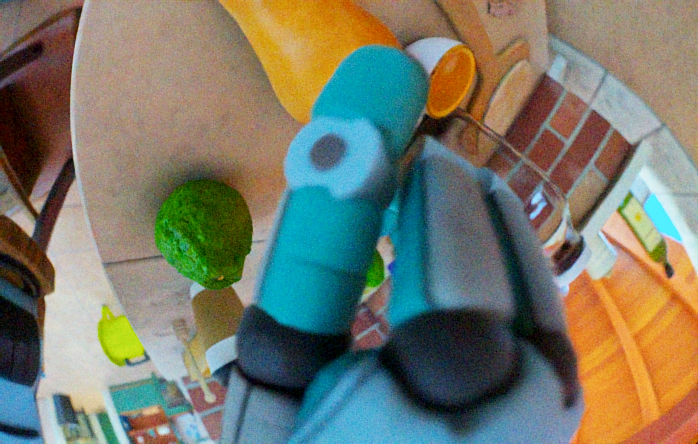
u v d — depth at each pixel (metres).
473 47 0.180
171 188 0.133
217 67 0.100
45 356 0.754
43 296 0.168
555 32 0.332
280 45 0.077
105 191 0.099
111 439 1.861
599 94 0.370
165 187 0.129
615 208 0.276
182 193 0.113
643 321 0.690
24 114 0.218
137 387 2.035
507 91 0.283
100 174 0.091
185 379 0.404
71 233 0.684
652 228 0.216
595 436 0.423
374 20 0.080
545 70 0.374
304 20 0.069
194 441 2.048
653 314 0.608
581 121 0.343
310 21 0.070
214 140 0.131
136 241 0.137
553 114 0.393
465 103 0.272
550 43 0.385
